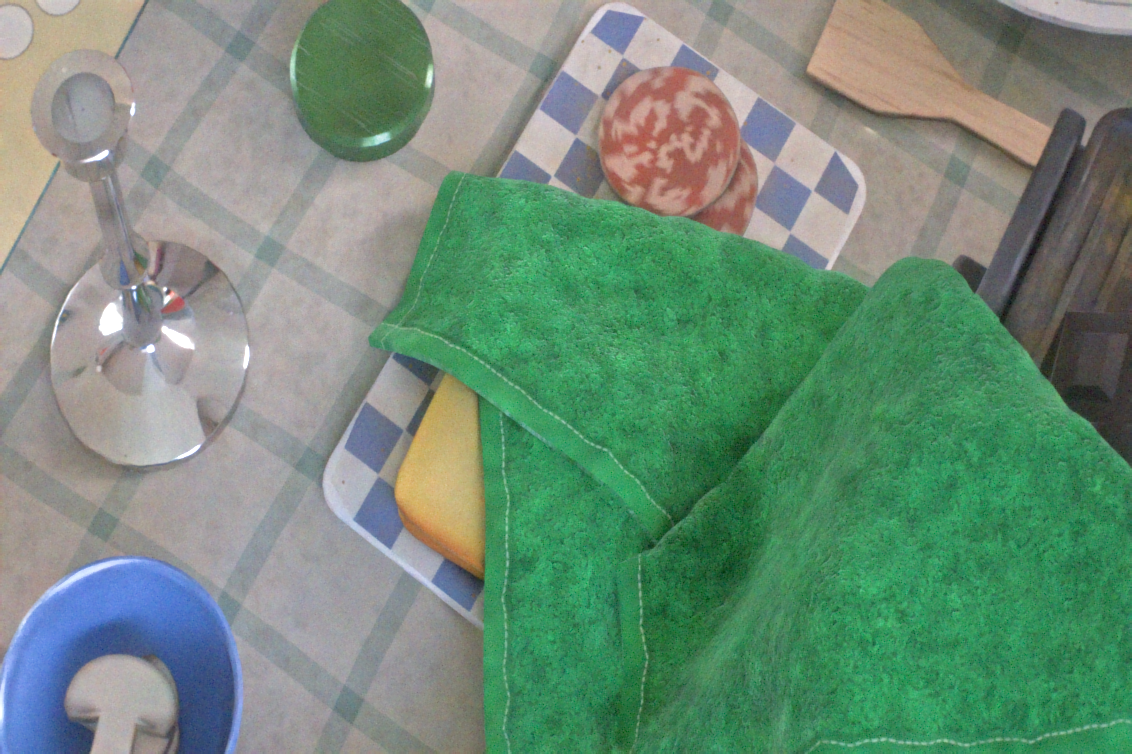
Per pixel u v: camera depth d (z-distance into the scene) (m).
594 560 0.974
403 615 0.993
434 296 1.027
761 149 1.061
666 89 1.067
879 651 0.867
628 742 0.954
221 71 1.083
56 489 1.014
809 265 1.041
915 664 0.865
